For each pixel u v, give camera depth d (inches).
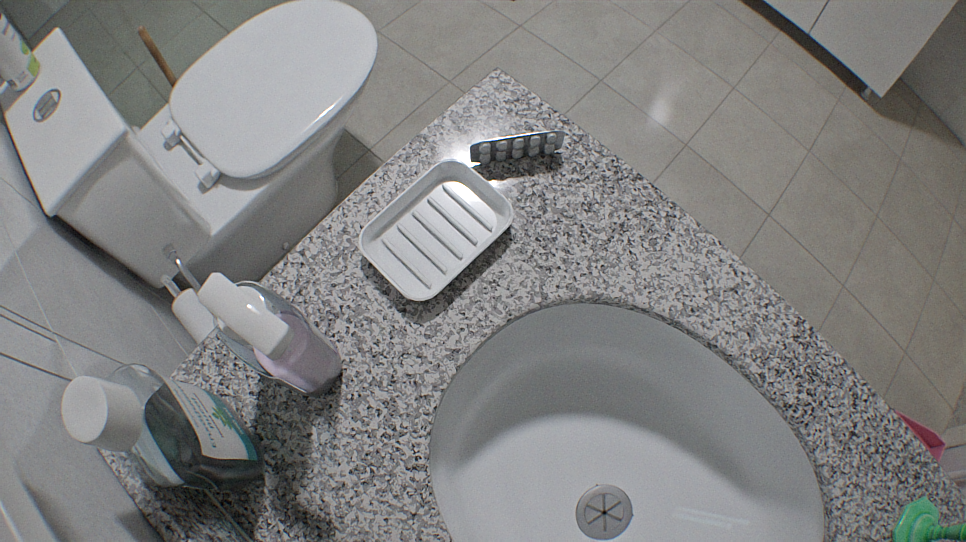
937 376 51.20
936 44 55.86
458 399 21.86
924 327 53.26
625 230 20.53
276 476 17.62
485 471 23.13
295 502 17.34
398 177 21.19
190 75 42.83
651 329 21.38
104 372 19.32
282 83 42.01
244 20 66.93
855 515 16.79
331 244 20.32
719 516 22.31
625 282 19.88
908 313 53.88
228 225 40.52
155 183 31.17
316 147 43.21
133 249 32.92
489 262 20.11
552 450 23.75
